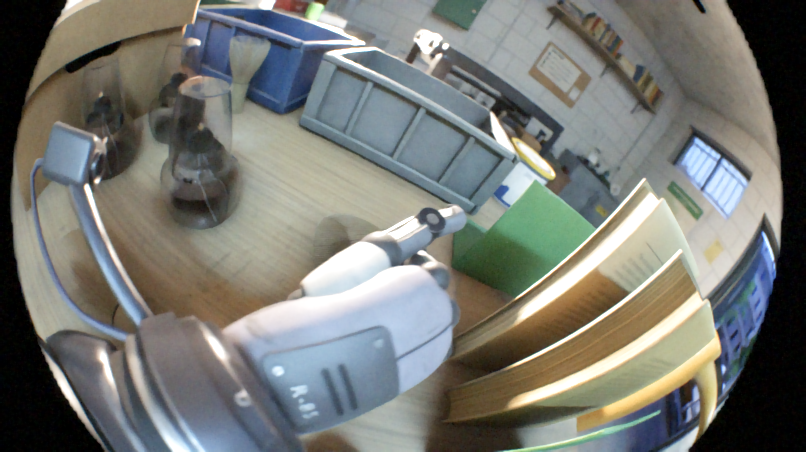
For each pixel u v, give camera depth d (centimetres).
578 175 210.5
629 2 113.8
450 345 9.8
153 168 18.4
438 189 38.0
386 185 35.5
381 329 7.2
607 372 7.1
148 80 19.2
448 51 76.5
